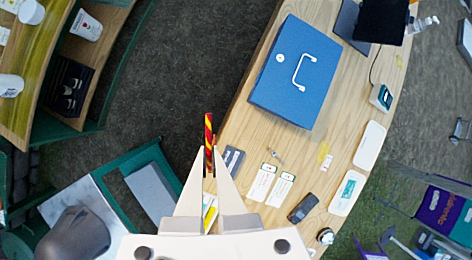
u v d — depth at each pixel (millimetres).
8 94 516
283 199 633
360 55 601
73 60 966
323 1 566
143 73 1388
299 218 622
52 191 1359
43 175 1386
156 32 1358
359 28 513
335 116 617
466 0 1553
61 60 922
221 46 1418
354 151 641
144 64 1377
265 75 493
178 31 1374
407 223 1868
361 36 504
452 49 1648
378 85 588
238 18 1402
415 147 1720
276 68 494
